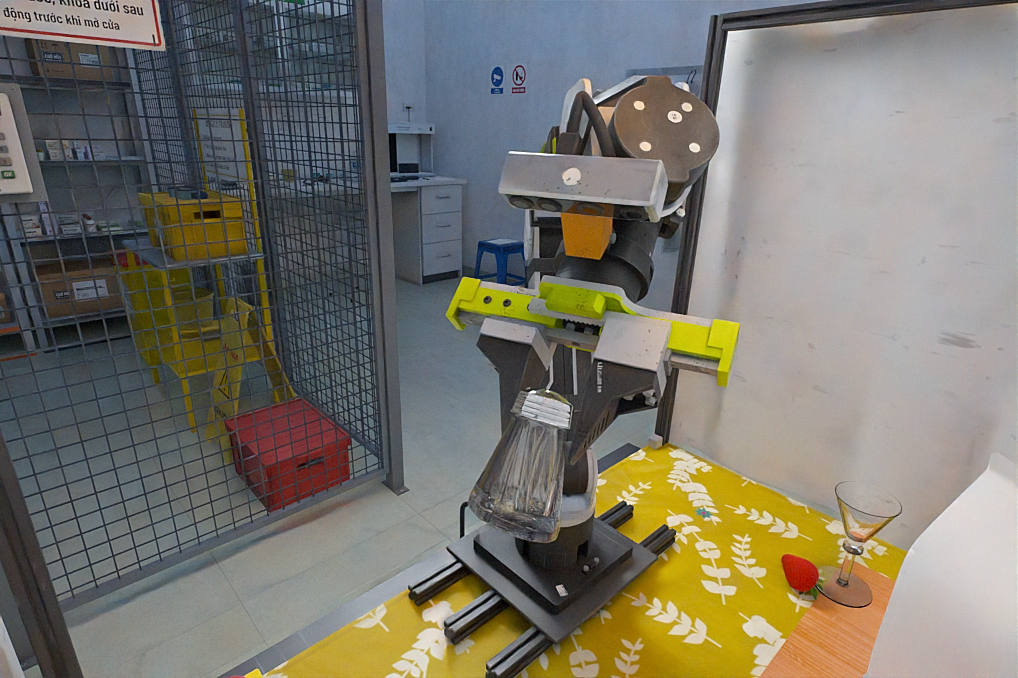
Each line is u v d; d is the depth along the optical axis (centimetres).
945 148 64.1
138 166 365.9
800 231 77.6
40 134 332.1
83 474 214.0
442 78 477.5
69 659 41.2
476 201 480.8
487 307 38.3
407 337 362.2
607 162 29.8
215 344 266.6
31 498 199.8
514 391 34.4
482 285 39.3
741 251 83.9
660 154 30.9
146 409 263.0
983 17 59.5
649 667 58.1
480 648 59.6
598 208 30.3
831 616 64.7
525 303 37.5
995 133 60.8
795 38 72.7
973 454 68.8
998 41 59.1
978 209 63.2
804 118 74.2
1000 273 63.1
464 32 446.1
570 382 62.3
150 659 142.0
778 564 72.6
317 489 200.0
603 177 29.7
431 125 476.4
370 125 165.2
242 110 223.5
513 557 66.6
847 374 77.4
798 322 80.4
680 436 100.1
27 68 320.7
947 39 61.8
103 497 201.5
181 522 190.3
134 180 368.6
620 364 32.4
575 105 32.0
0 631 38.8
